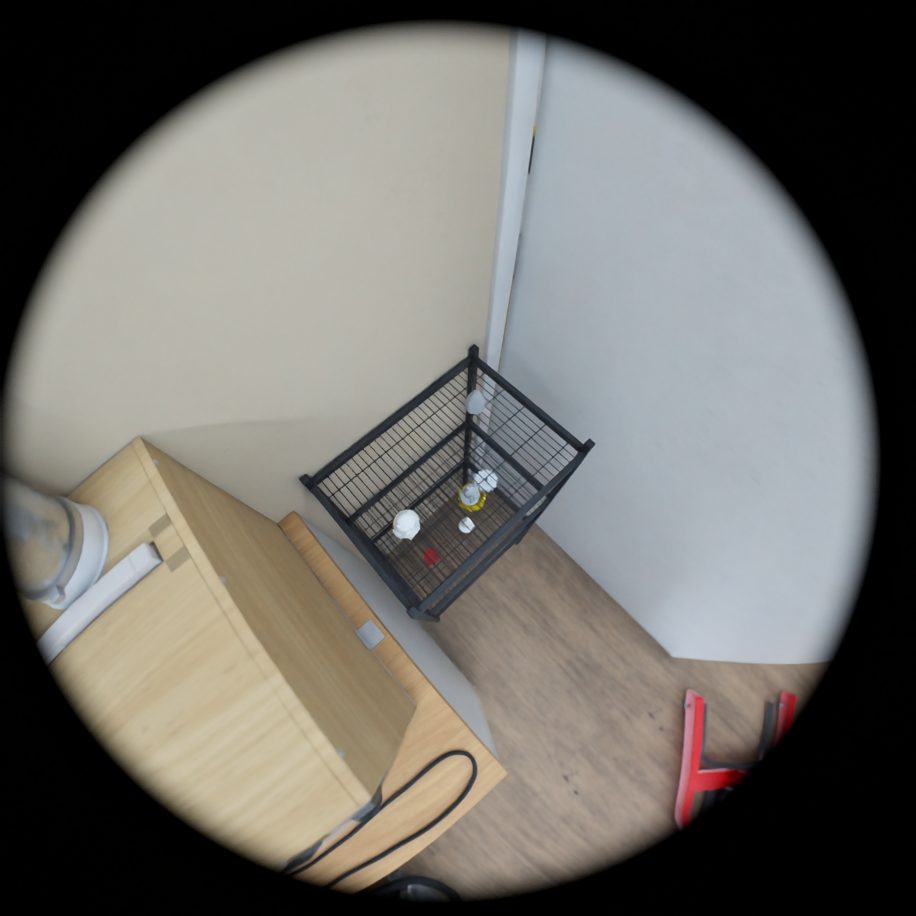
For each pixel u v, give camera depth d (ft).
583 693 4.182
